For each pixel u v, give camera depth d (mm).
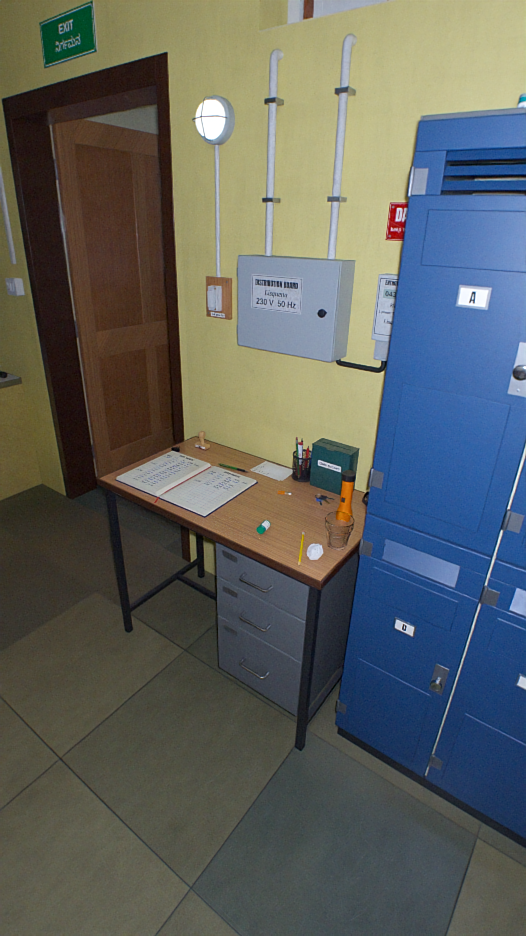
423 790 1504
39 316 2586
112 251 2832
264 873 1291
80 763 1556
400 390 1053
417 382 1024
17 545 2631
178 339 2020
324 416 1727
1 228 2528
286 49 1358
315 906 1224
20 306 2676
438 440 1037
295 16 1446
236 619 1593
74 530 2778
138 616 2174
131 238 2912
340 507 1530
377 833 1388
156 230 3044
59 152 2405
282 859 1323
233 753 1606
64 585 2348
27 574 2413
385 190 1340
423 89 1197
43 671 1883
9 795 1453
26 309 2649
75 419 2944
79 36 1775
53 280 2577
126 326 3071
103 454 3204
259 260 1538
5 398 2898
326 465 1673
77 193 2547
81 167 2529
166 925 1179
